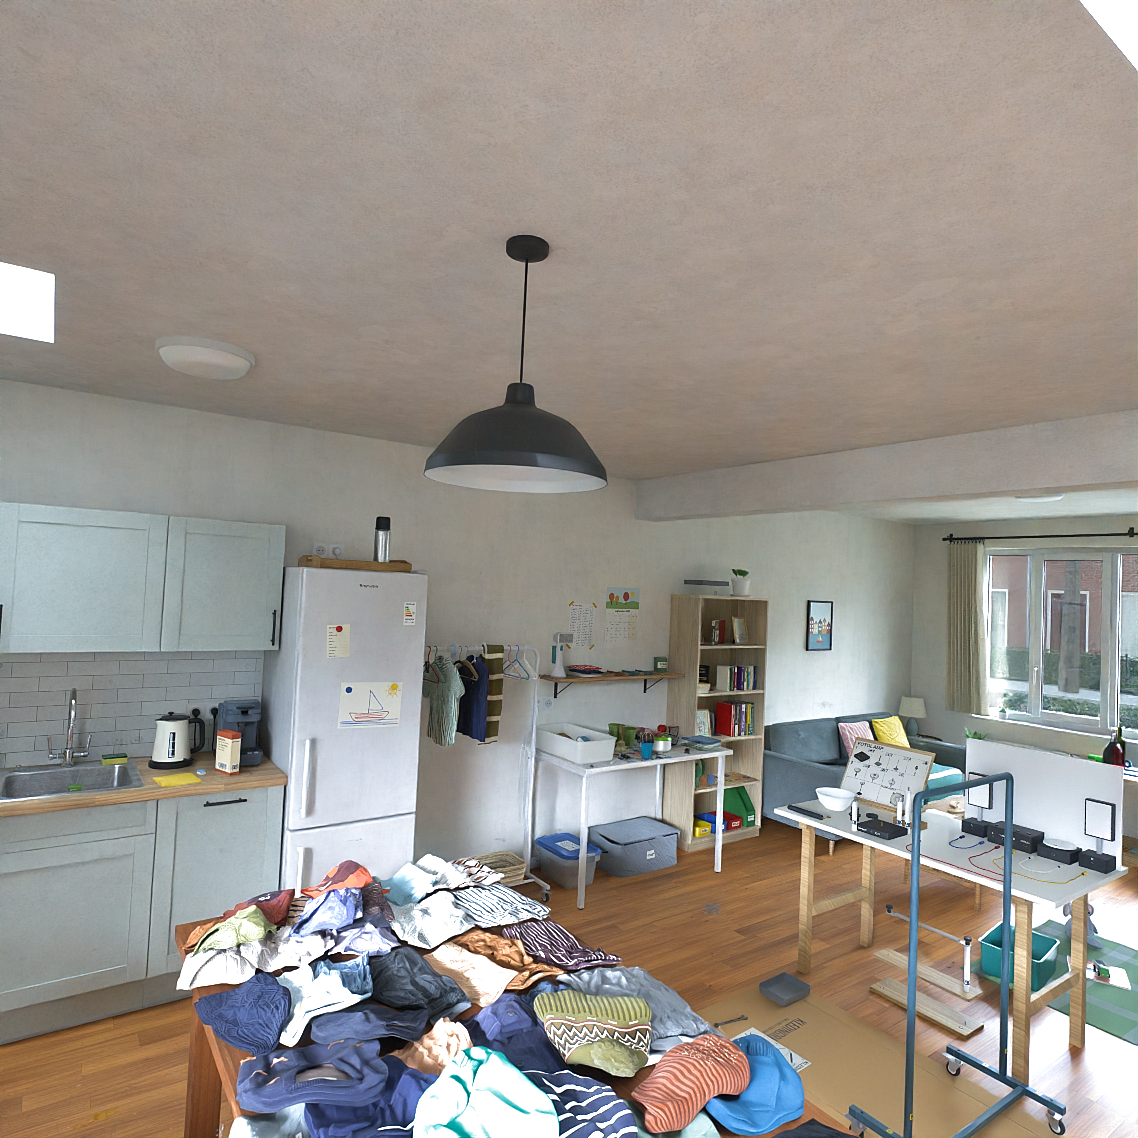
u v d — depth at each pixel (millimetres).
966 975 3134
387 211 1575
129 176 1481
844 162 1324
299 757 3244
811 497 4012
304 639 3258
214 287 2039
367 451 4097
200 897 3088
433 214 1578
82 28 1079
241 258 1843
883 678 7015
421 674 3579
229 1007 1732
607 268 1805
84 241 1787
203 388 3170
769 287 1873
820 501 3963
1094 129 1202
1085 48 1030
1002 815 3355
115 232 1731
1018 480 3153
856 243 1622
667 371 2623
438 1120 1322
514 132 1280
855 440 3611
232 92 1208
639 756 4458
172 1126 2383
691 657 5214
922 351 2295
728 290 1903
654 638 5329
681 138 1276
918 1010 3229
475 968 1952
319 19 1041
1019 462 3154
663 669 5232
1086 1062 2941
